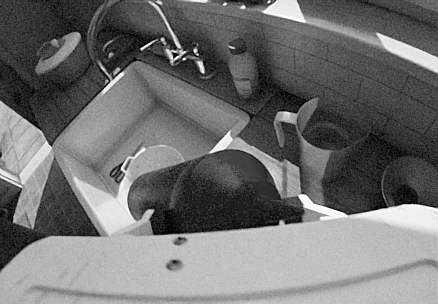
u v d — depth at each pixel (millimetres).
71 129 833
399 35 298
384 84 355
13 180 2096
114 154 1011
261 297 65
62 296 69
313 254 76
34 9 1495
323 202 446
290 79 544
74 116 844
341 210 428
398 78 323
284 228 95
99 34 1153
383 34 308
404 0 293
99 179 928
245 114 612
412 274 58
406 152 429
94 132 915
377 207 407
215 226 134
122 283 73
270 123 565
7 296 63
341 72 412
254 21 449
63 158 760
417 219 80
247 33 512
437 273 54
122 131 1014
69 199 1871
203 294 66
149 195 203
